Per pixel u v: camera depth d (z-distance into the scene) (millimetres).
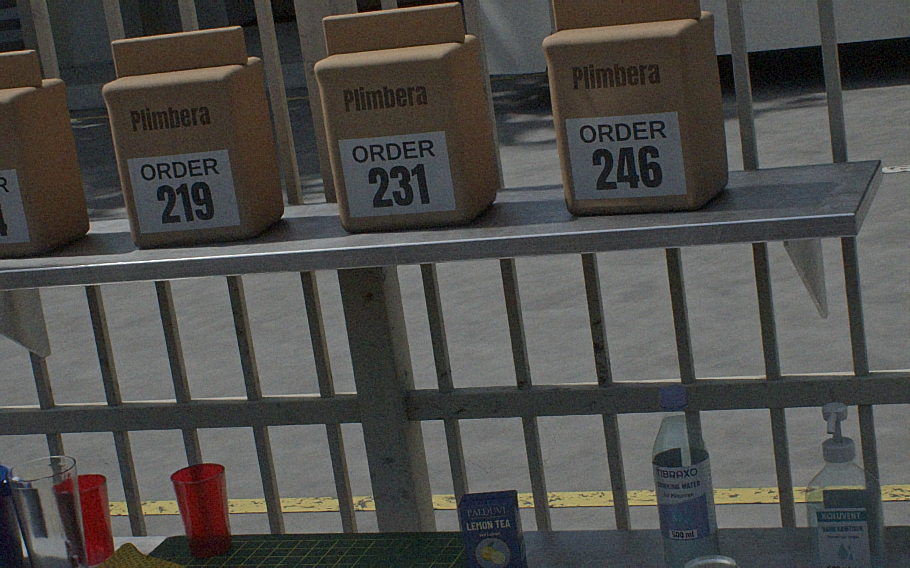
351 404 2513
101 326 2605
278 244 2217
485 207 2218
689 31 2036
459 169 2152
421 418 2487
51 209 2353
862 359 2294
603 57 2068
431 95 2138
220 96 2221
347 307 2459
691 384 2364
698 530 2168
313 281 2494
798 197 2071
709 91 2086
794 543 2237
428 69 2131
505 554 2215
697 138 2058
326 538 2460
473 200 2172
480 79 2218
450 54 2124
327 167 2416
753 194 2117
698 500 2161
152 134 2254
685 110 2047
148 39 2280
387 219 2193
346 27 2201
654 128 2065
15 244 2350
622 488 2434
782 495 2371
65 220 2380
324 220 2313
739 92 2254
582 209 2125
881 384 2289
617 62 2063
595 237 2057
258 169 2269
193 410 2588
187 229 2275
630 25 2088
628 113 2071
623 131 2079
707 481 2166
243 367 2554
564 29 2132
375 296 2443
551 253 2077
